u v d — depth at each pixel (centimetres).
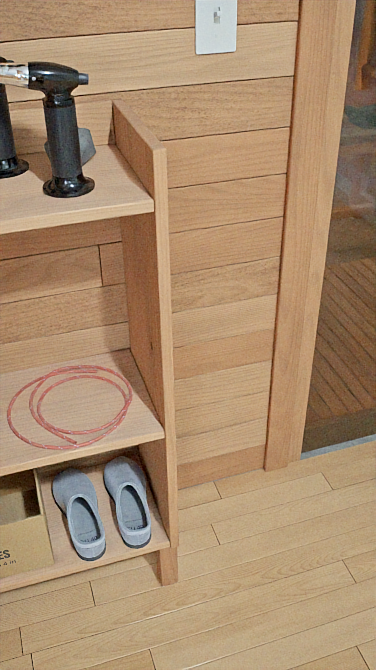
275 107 112.8
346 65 111.9
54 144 85.0
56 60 97.4
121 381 122.9
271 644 128.0
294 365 147.3
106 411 116.0
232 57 105.6
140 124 91.7
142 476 139.2
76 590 138.4
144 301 107.5
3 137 92.2
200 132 111.1
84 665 124.8
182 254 123.6
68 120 83.4
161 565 134.3
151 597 136.9
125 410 115.2
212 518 154.1
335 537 149.1
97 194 88.7
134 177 93.7
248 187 120.0
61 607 135.1
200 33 101.2
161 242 90.6
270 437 158.5
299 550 146.3
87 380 123.2
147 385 120.2
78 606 135.3
